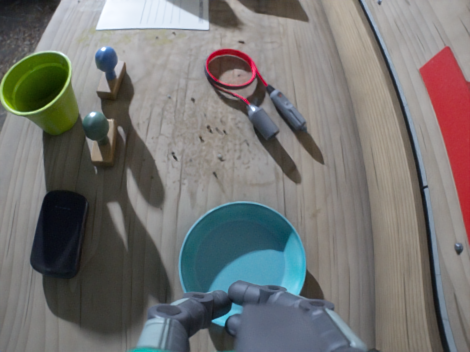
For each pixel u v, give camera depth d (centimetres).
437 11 25.8
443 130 12.3
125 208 30.4
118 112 34.3
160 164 33.0
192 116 36.1
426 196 29.8
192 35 41.4
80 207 28.0
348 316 30.6
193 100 37.0
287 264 31.0
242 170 34.8
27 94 27.6
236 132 36.5
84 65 35.8
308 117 39.8
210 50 40.8
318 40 47.1
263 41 43.8
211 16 43.9
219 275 29.3
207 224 30.3
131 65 37.2
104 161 29.9
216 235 30.9
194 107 36.7
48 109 24.6
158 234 30.1
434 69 12.8
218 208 29.9
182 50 39.8
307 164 37.0
